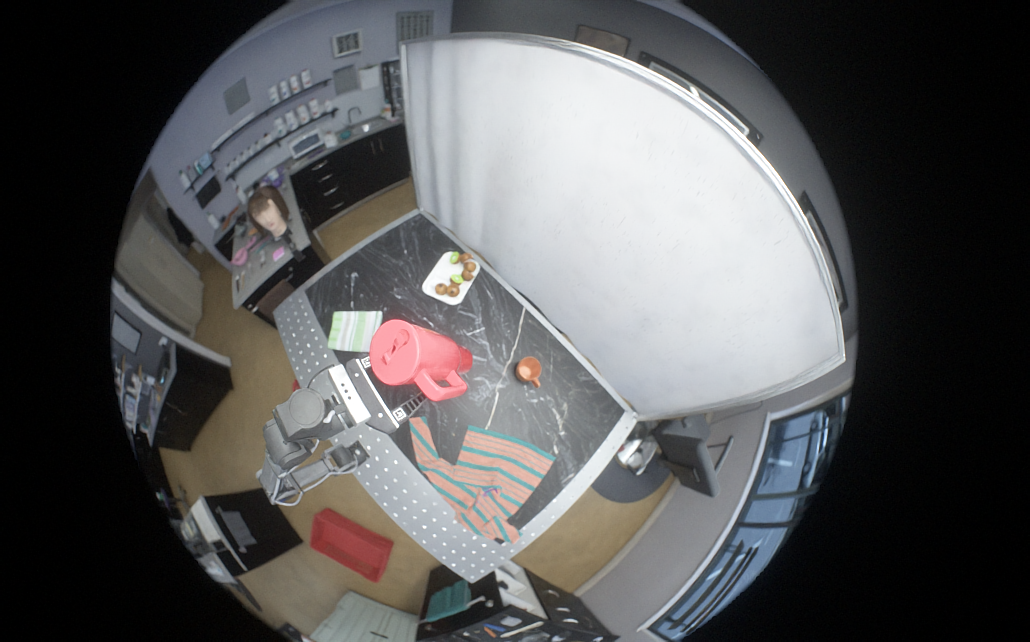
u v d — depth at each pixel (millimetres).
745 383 315
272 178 1244
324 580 718
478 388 811
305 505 1078
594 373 868
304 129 1293
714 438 1287
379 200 2386
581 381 848
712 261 298
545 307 918
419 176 951
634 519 1225
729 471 824
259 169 1213
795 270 117
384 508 597
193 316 1361
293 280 1143
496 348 876
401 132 1853
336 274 950
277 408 206
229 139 646
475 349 868
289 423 204
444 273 976
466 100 465
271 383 1450
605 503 1315
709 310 357
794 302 136
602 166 381
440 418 757
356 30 589
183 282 1136
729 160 154
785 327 171
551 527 1236
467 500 633
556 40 182
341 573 826
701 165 210
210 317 1555
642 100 206
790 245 113
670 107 176
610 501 1320
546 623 349
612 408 810
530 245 737
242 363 1455
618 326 643
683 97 132
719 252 274
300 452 230
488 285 984
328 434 276
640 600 410
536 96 343
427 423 745
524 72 307
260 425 1273
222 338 1498
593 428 775
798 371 140
